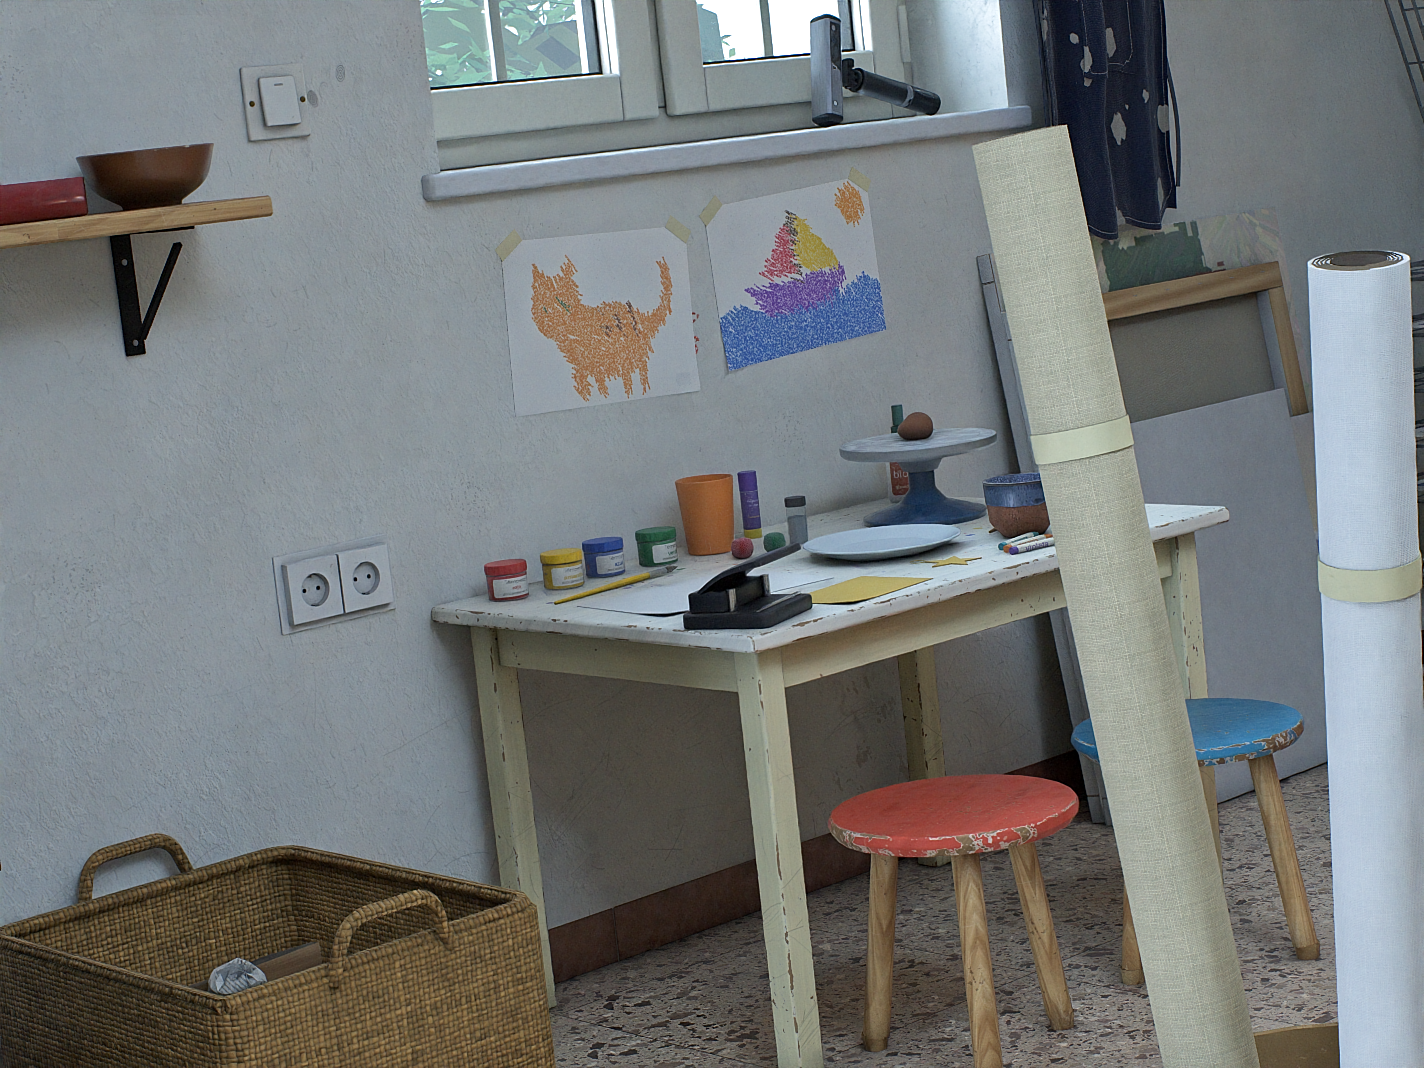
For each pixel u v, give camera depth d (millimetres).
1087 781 4037
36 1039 2936
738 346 3721
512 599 3370
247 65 3213
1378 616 1578
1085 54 4040
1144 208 4146
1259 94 4433
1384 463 1554
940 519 3590
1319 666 4253
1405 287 1537
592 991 3511
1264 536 4208
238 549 3228
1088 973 3373
